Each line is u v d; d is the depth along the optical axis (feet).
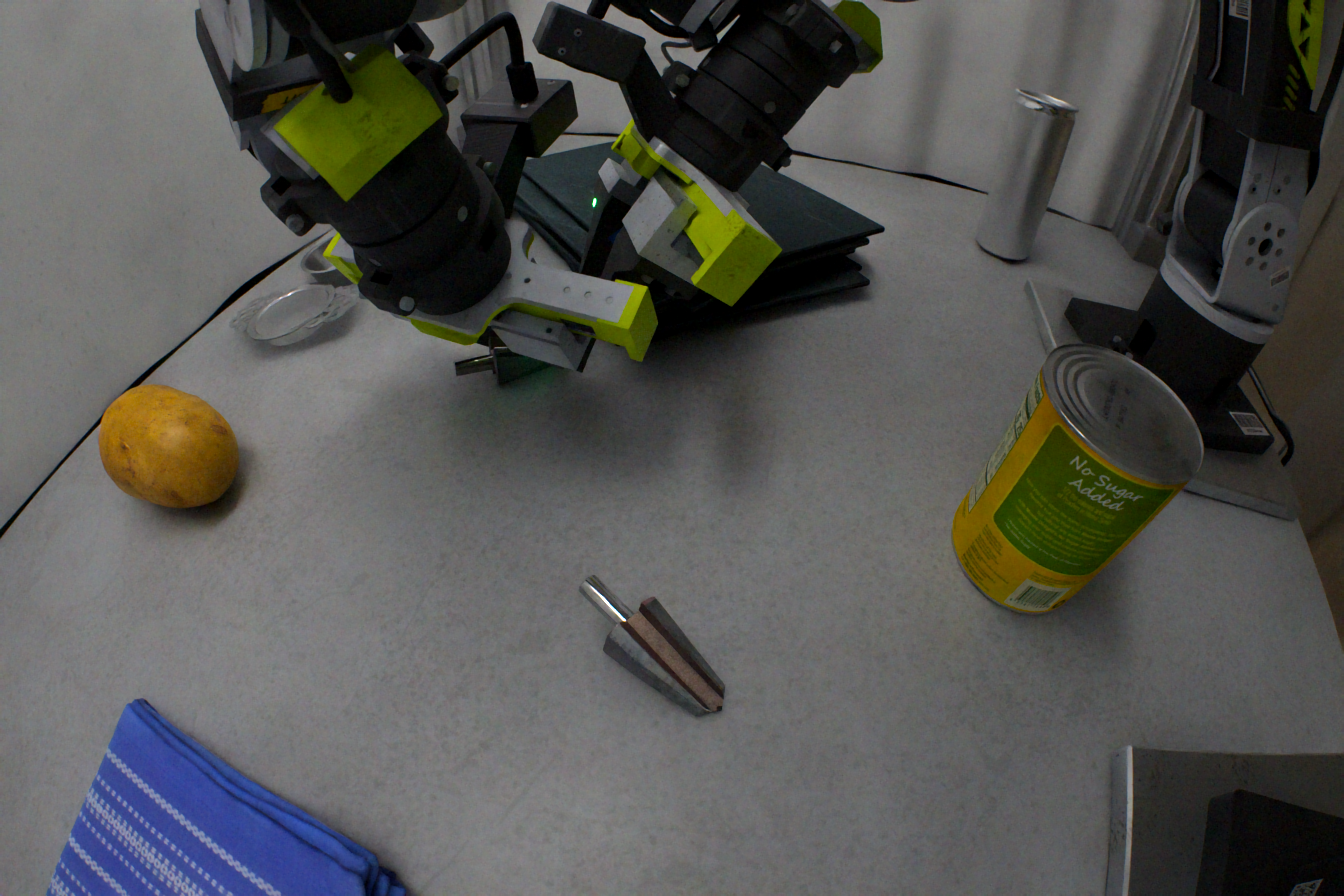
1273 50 0.391
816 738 0.596
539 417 1.000
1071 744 0.541
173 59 0.954
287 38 0.328
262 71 0.456
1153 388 0.554
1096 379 0.564
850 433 0.957
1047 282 1.369
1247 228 0.606
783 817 0.530
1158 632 0.629
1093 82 1.404
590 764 0.583
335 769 0.553
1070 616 0.675
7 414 0.760
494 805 0.542
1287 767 0.383
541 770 0.576
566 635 0.705
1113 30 1.234
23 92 0.583
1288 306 1.622
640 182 0.928
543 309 0.752
